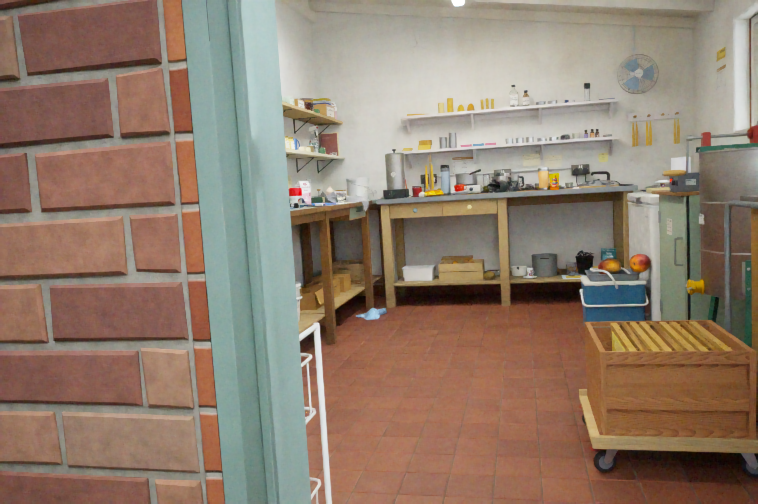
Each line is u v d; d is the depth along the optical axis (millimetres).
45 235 717
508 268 5052
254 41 774
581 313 4641
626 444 2058
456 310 5028
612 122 5360
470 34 5524
